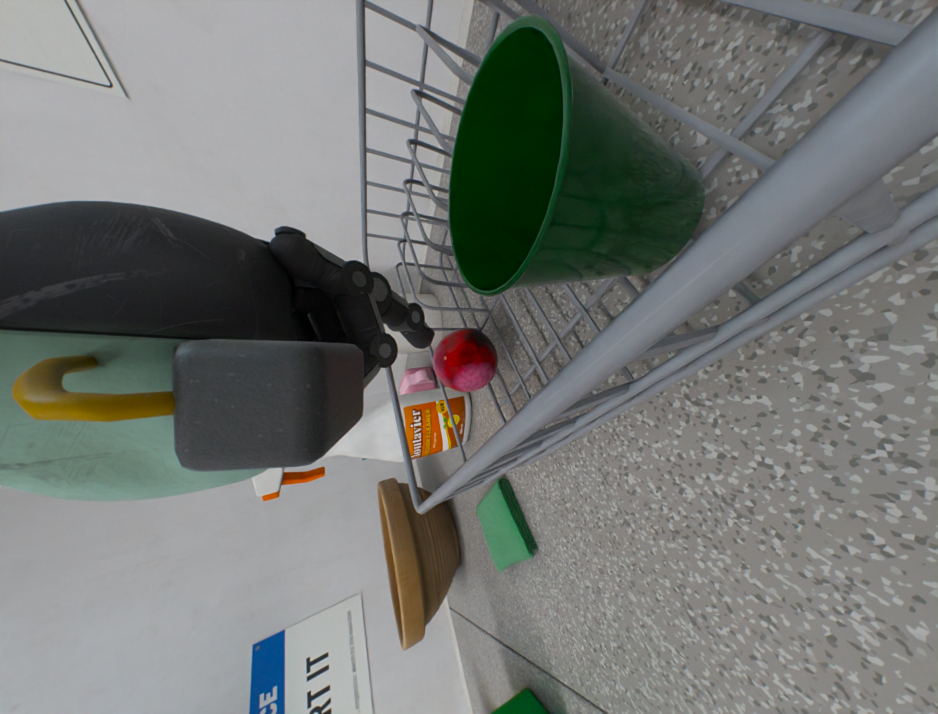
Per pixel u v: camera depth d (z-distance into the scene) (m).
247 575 0.581
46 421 0.055
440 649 0.617
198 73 0.259
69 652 0.461
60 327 0.053
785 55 0.099
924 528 0.085
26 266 0.054
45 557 0.507
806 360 0.103
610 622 0.204
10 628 0.456
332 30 0.266
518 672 0.354
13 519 0.519
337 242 0.441
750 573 0.125
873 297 0.088
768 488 0.116
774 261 0.107
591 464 0.203
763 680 0.125
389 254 0.492
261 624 0.549
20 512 0.526
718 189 0.120
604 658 0.213
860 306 0.091
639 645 0.183
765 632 0.122
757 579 0.123
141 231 0.070
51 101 0.244
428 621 0.452
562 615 0.256
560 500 0.240
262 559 0.602
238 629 0.536
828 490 0.101
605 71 0.136
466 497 0.457
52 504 0.545
